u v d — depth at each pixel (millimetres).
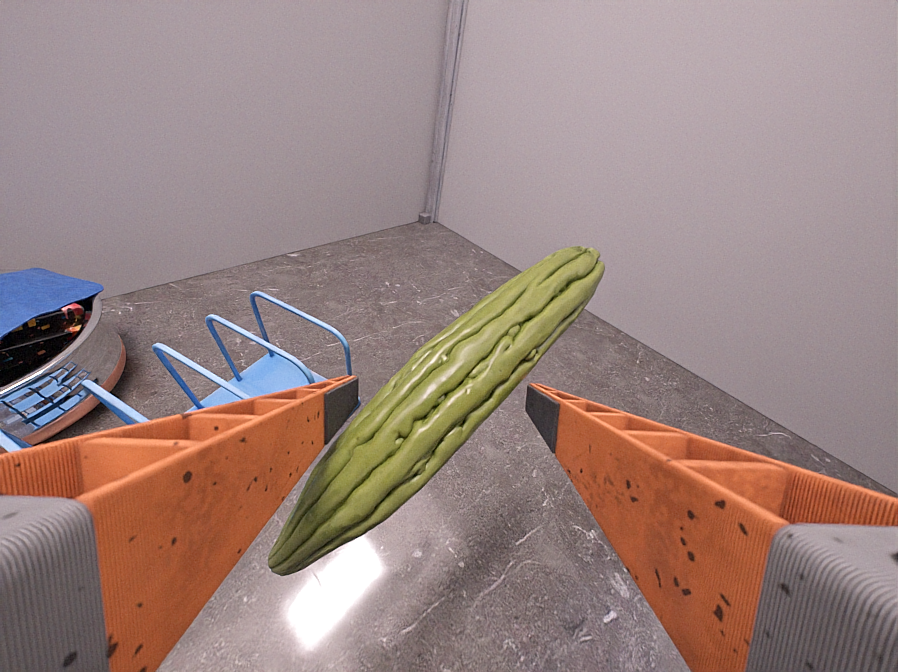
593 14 520
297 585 306
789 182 454
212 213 562
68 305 359
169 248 546
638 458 52
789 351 536
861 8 360
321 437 86
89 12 360
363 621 296
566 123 617
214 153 515
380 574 324
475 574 338
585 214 667
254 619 285
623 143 568
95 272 495
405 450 90
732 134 472
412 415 93
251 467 54
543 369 586
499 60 651
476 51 675
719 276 557
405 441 91
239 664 264
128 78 408
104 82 396
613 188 610
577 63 564
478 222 871
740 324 566
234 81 482
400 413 93
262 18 464
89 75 385
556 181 678
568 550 371
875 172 401
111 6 368
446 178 881
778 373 559
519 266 841
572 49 560
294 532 88
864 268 441
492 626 310
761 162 464
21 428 318
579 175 642
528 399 116
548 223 732
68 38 361
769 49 416
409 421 92
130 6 378
